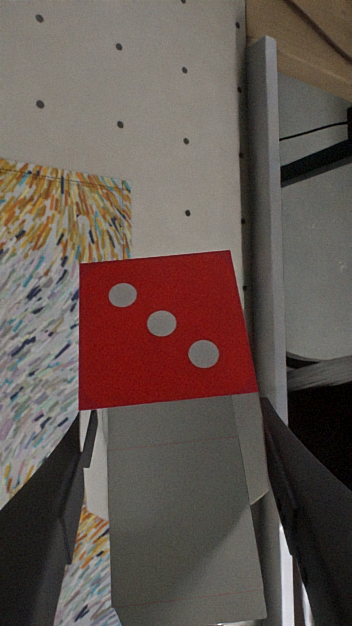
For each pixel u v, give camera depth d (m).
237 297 0.142
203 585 0.146
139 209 0.428
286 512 0.107
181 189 0.456
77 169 0.395
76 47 0.400
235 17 0.508
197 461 0.166
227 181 0.490
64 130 0.390
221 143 0.488
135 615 0.143
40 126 0.379
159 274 0.146
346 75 0.617
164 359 0.132
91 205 0.399
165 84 0.451
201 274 0.146
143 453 0.167
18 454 0.355
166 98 0.451
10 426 0.353
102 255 0.403
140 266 0.148
